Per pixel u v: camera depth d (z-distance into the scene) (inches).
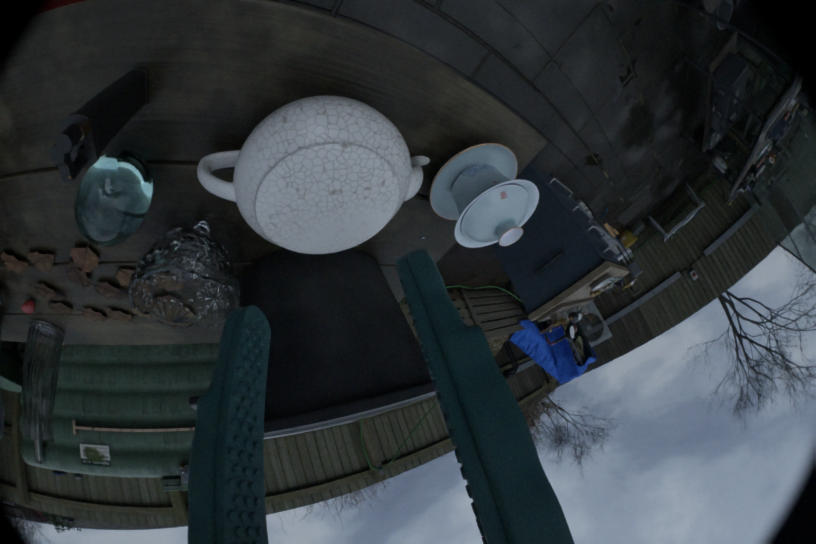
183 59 3.52
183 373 48.88
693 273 93.58
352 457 91.48
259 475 2.11
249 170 4.93
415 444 106.69
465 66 30.79
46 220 3.79
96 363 35.70
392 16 22.07
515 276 43.24
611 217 97.67
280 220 6.01
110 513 29.51
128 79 2.65
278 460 77.83
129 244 7.21
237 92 5.07
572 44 27.14
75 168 2.05
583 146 52.28
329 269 11.07
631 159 61.04
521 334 123.70
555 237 36.47
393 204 6.94
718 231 78.30
